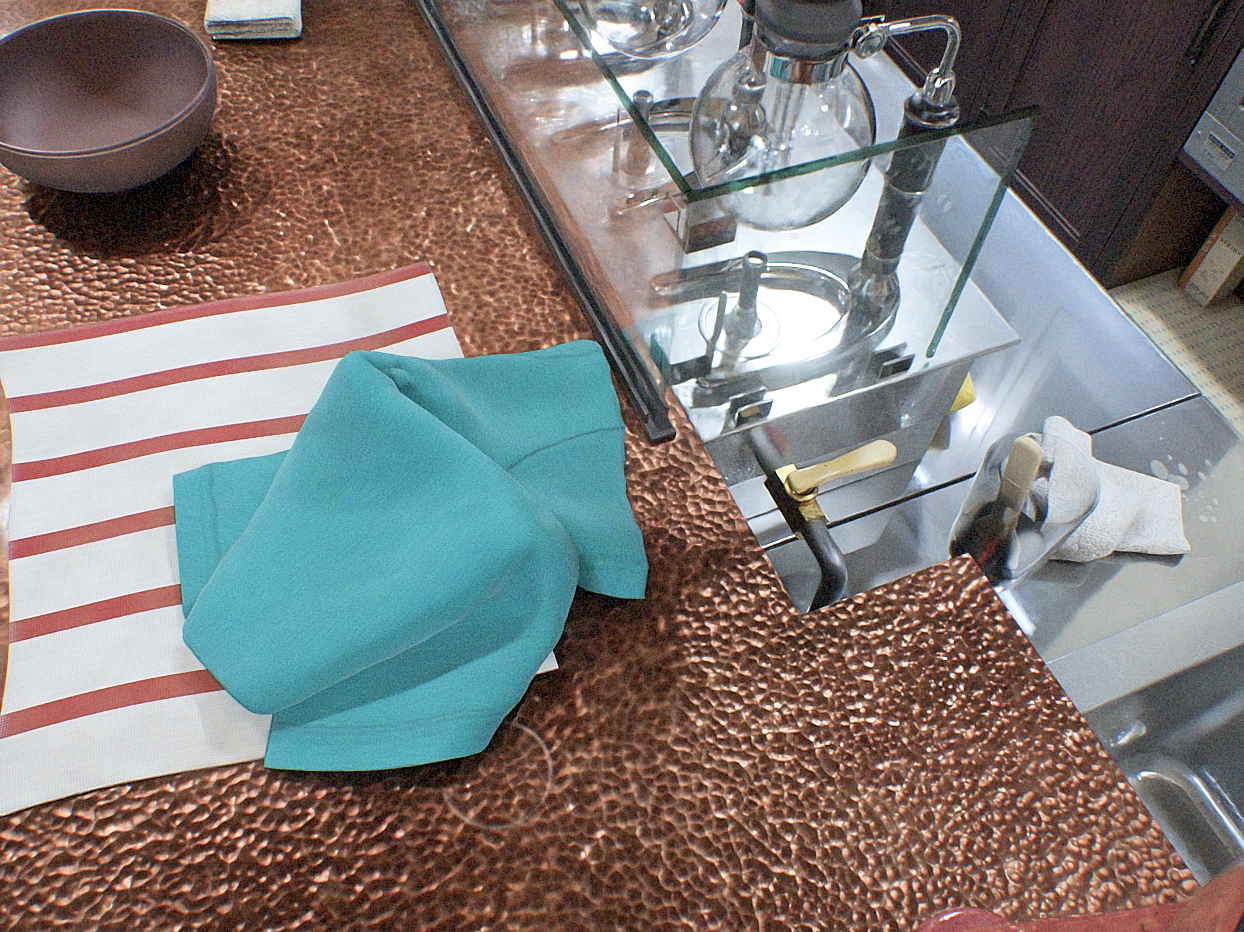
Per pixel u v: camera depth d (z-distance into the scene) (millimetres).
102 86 750
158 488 573
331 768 482
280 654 494
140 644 520
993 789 497
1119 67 1815
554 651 528
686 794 490
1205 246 1963
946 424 919
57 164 647
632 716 510
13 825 468
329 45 815
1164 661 776
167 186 714
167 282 663
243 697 486
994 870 476
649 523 575
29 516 558
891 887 470
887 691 524
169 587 539
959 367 684
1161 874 478
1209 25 1621
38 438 587
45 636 519
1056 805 494
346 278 672
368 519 533
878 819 487
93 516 561
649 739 504
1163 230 1950
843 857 476
